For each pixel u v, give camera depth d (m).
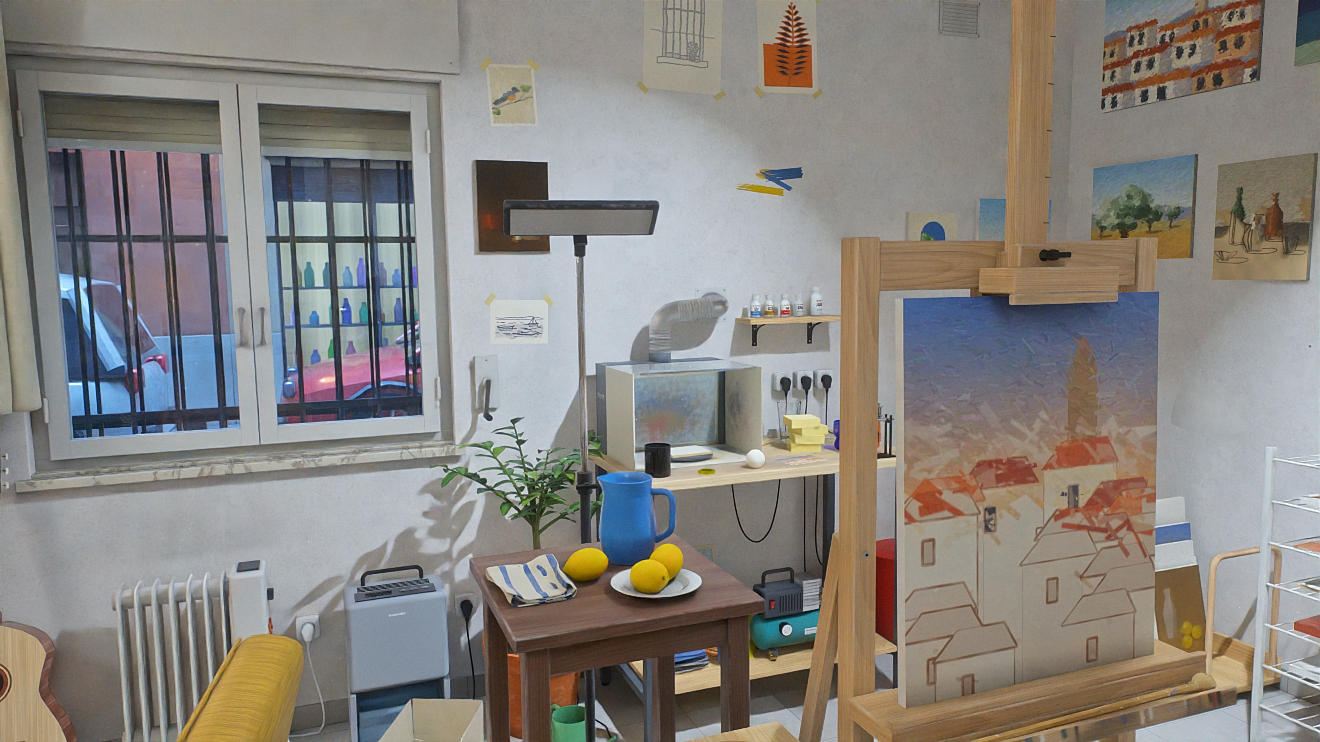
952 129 3.641
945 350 1.322
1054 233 3.886
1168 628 3.203
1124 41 3.568
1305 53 2.934
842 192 3.483
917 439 1.314
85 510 2.653
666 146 3.202
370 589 2.821
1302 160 2.957
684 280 3.277
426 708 2.721
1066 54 3.815
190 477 2.714
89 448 2.659
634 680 2.897
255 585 2.630
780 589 2.994
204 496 2.765
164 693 2.607
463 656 3.110
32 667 2.442
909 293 3.642
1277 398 3.091
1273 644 3.084
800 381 3.450
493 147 2.981
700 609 1.472
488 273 3.015
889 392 3.653
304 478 2.865
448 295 3.005
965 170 3.684
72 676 2.683
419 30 2.841
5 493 2.577
